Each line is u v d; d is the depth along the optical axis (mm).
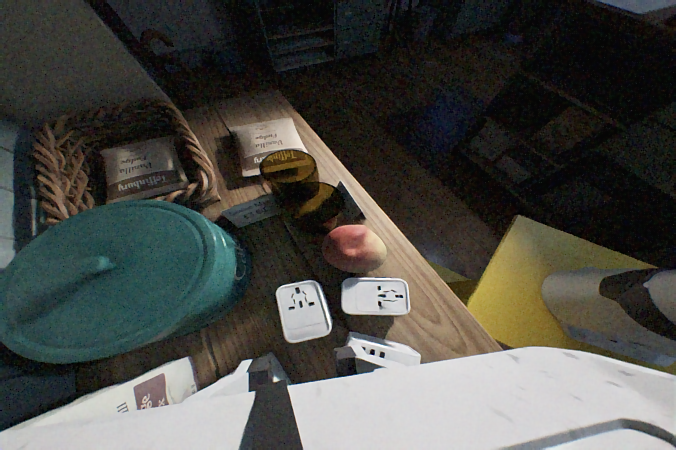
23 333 184
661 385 54
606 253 449
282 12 1905
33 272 208
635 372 60
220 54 1909
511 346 370
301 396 63
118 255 216
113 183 336
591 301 340
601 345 363
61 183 309
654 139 751
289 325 231
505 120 1180
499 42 2372
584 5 714
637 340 324
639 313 286
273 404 56
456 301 290
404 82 2014
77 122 364
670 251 865
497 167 1398
